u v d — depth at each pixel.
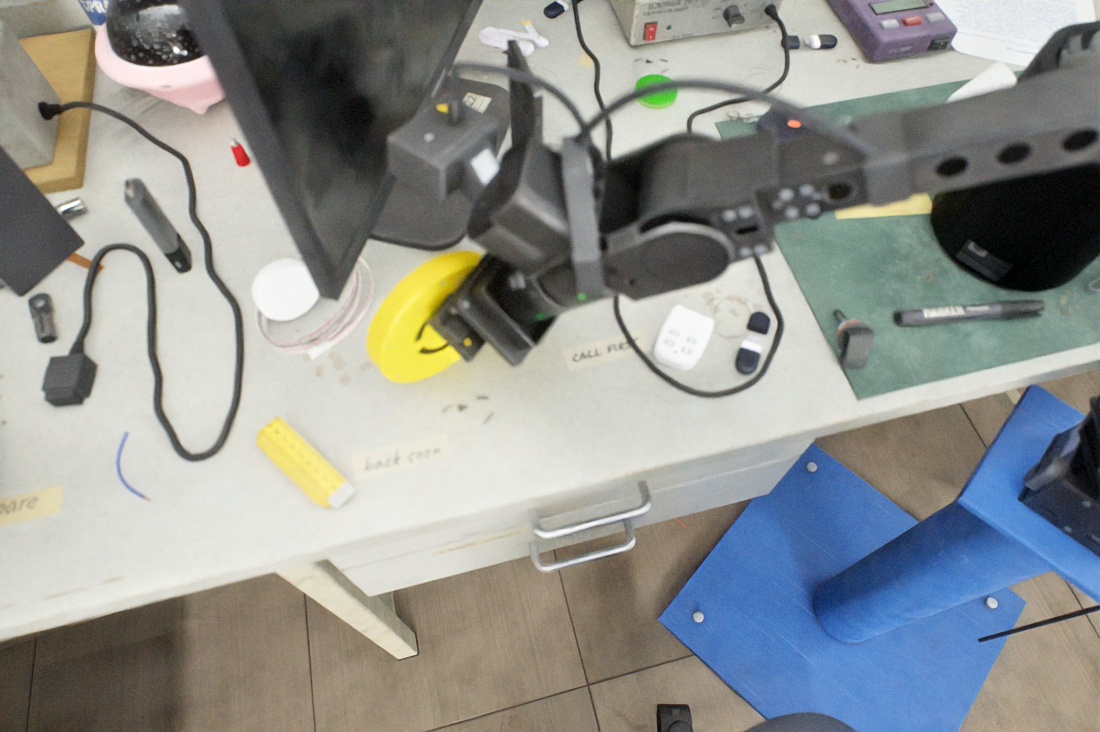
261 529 0.556
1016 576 0.795
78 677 1.199
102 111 0.734
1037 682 1.229
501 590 1.286
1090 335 0.663
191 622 1.246
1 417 0.599
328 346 0.637
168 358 0.631
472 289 0.522
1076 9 0.921
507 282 0.518
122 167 0.745
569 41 0.866
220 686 1.197
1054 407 0.759
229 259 0.688
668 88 0.348
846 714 1.184
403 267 0.688
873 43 0.837
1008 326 0.666
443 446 0.594
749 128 0.793
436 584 1.289
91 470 0.577
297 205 0.458
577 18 0.845
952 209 0.683
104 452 0.585
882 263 0.701
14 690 1.186
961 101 0.359
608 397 0.622
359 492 0.573
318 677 1.207
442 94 0.794
